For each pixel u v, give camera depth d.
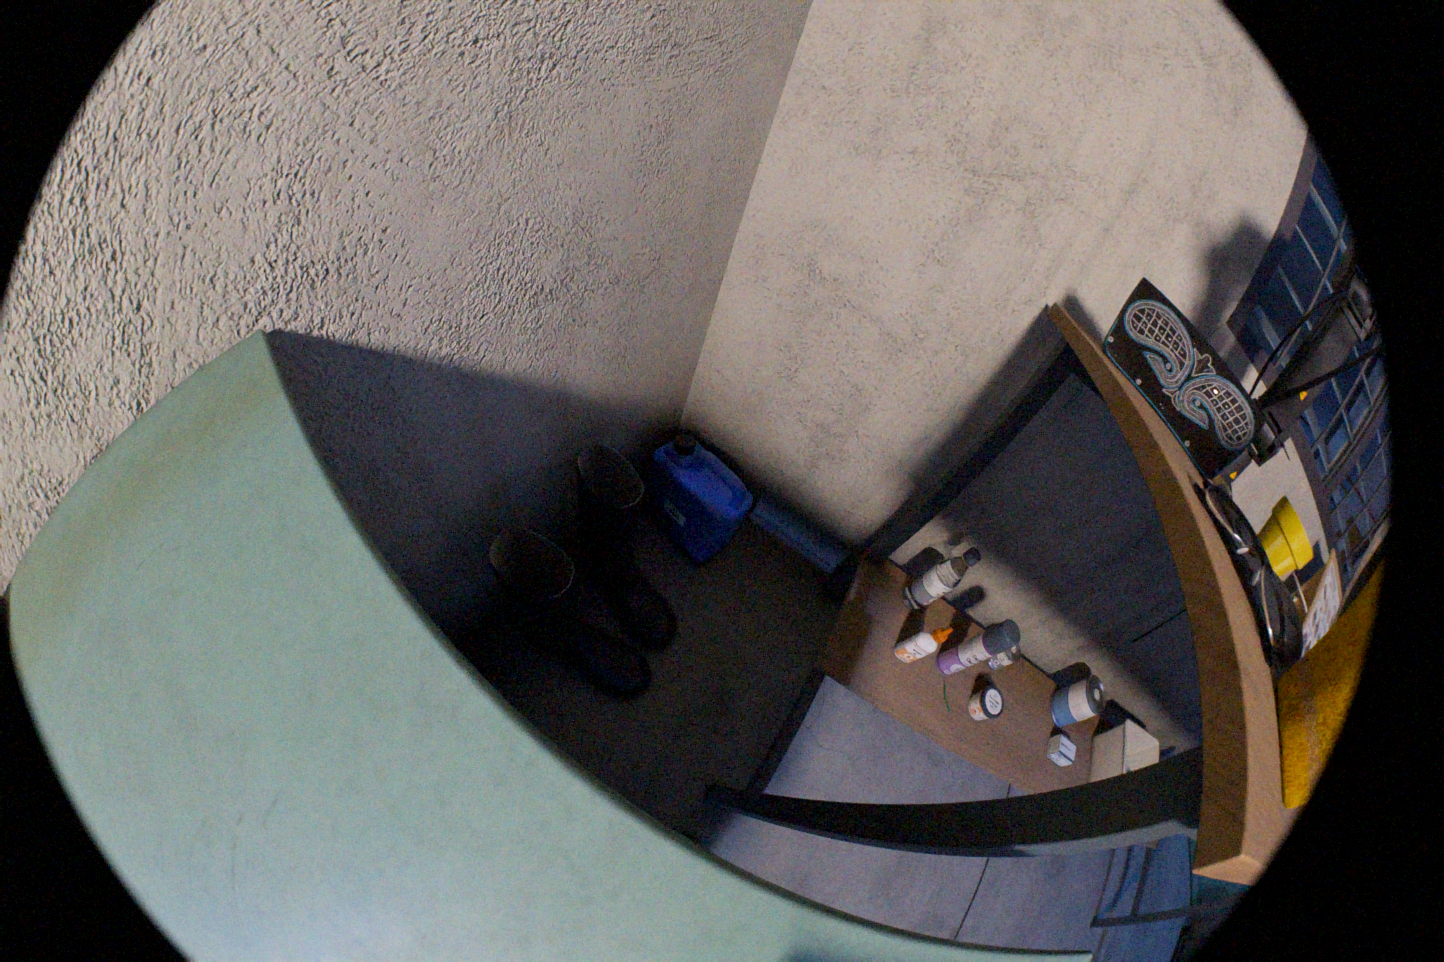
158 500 0.082
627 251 0.490
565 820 0.082
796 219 0.630
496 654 0.727
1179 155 0.165
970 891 0.478
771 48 0.394
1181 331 0.199
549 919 0.060
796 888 0.515
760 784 0.528
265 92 0.077
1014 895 0.440
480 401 0.430
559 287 0.431
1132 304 0.246
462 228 0.279
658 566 0.955
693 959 0.058
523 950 0.051
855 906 0.483
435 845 0.066
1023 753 0.578
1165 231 0.251
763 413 0.925
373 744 0.078
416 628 0.105
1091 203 0.321
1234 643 0.050
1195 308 0.265
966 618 0.801
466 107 0.203
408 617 0.107
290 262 0.167
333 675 0.086
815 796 0.661
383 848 0.059
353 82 0.122
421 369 0.331
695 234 0.595
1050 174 0.341
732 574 0.986
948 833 0.166
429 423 0.377
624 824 0.085
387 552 0.409
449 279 0.301
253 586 0.089
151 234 0.061
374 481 0.344
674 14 0.257
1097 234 0.340
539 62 0.216
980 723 0.626
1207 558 0.086
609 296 0.521
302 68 0.086
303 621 0.091
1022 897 0.429
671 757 0.677
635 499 0.701
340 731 0.076
